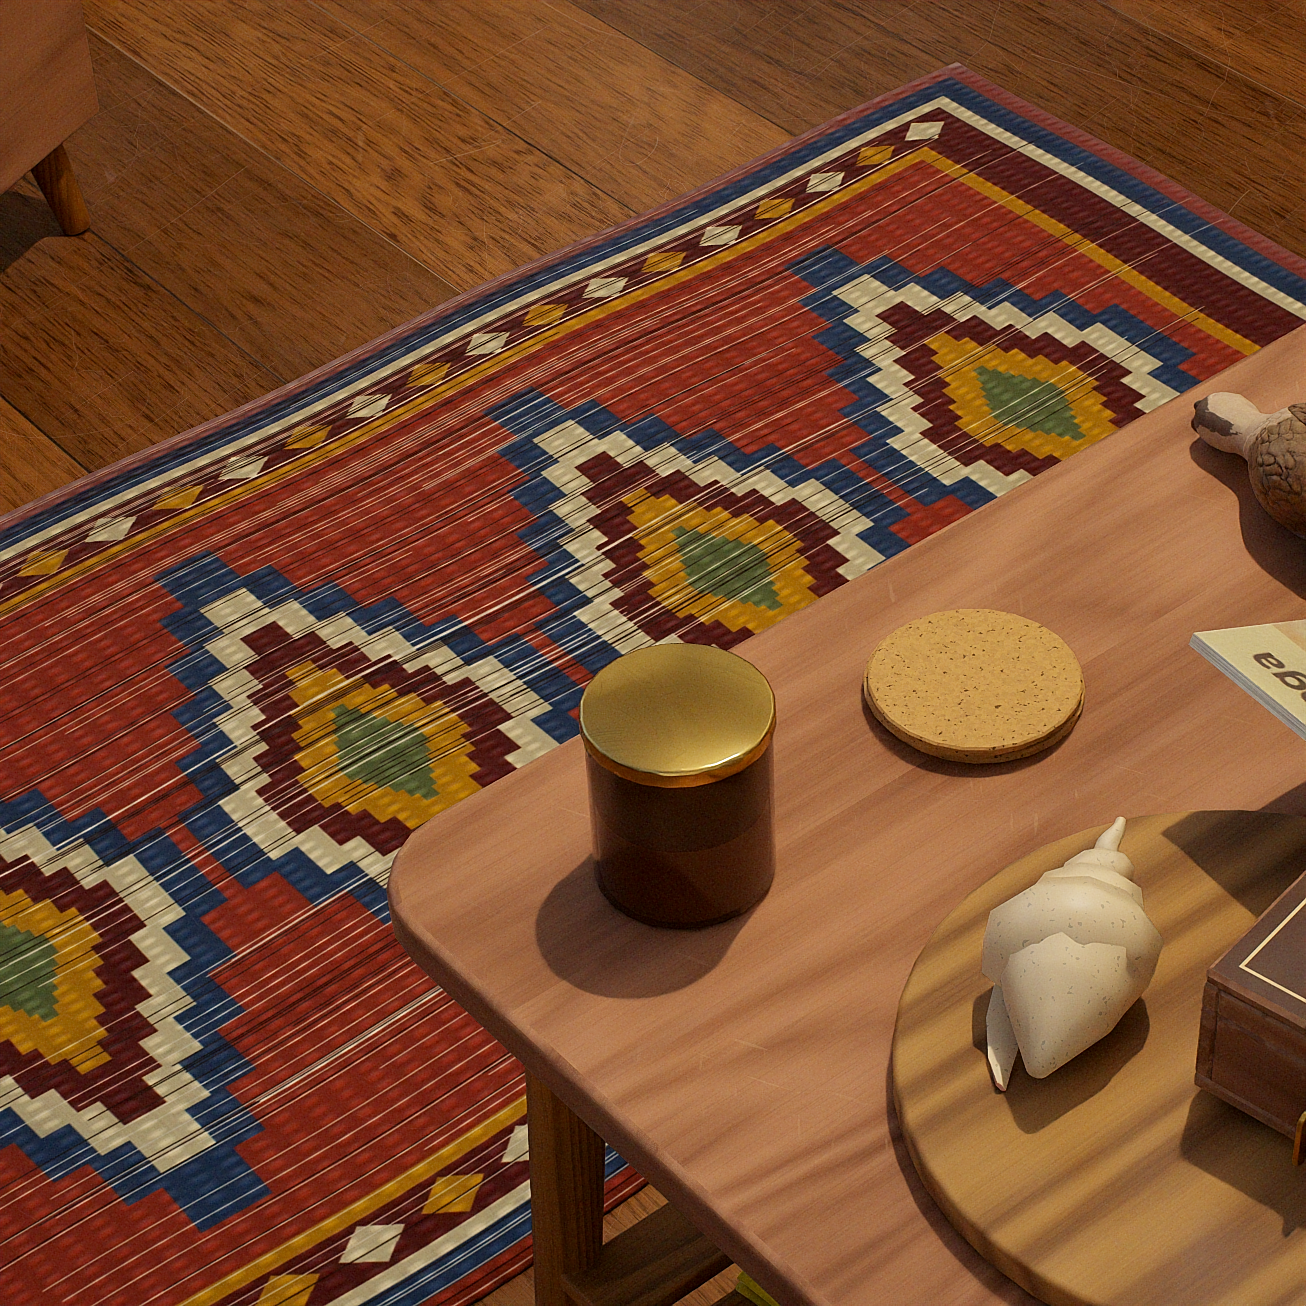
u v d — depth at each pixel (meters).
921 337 2.380
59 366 2.408
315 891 1.971
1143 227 2.476
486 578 2.190
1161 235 2.467
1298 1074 1.198
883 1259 1.218
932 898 1.361
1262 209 2.496
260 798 2.035
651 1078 1.292
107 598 2.192
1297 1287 1.177
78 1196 1.796
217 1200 1.790
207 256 2.511
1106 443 1.593
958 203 2.512
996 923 1.263
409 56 2.727
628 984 1.331
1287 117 2.595
